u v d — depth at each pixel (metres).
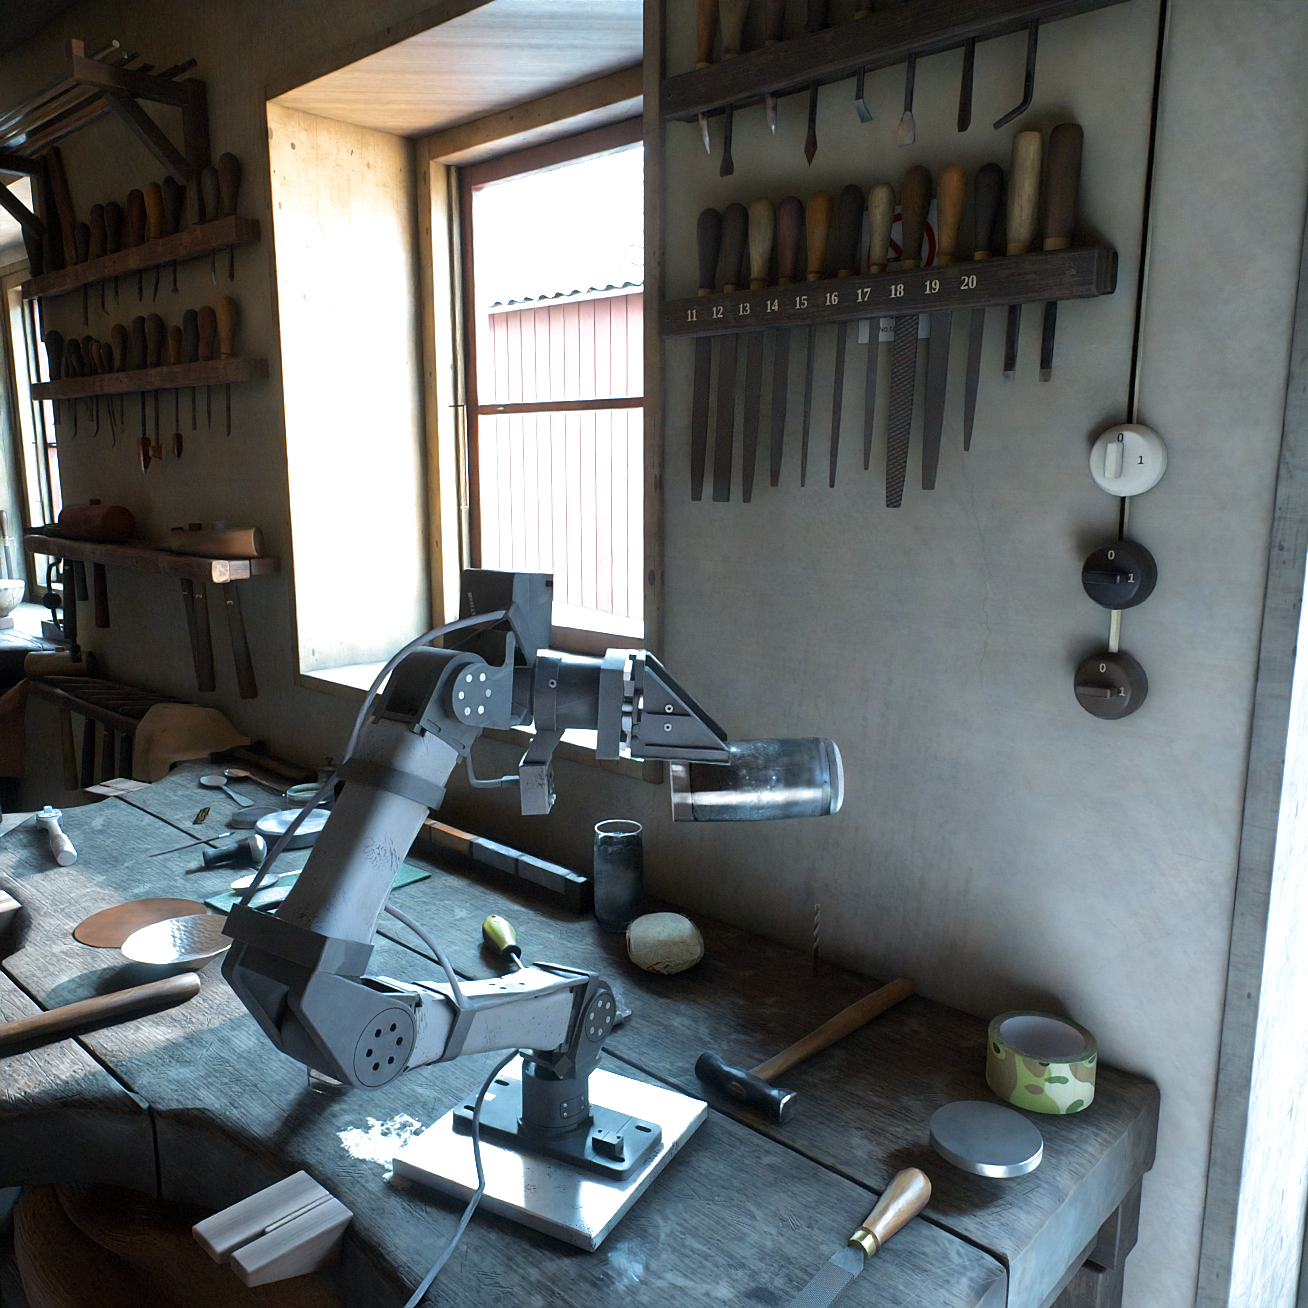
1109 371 1.054
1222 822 1.037
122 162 2.456
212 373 2.184
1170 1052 1.099
